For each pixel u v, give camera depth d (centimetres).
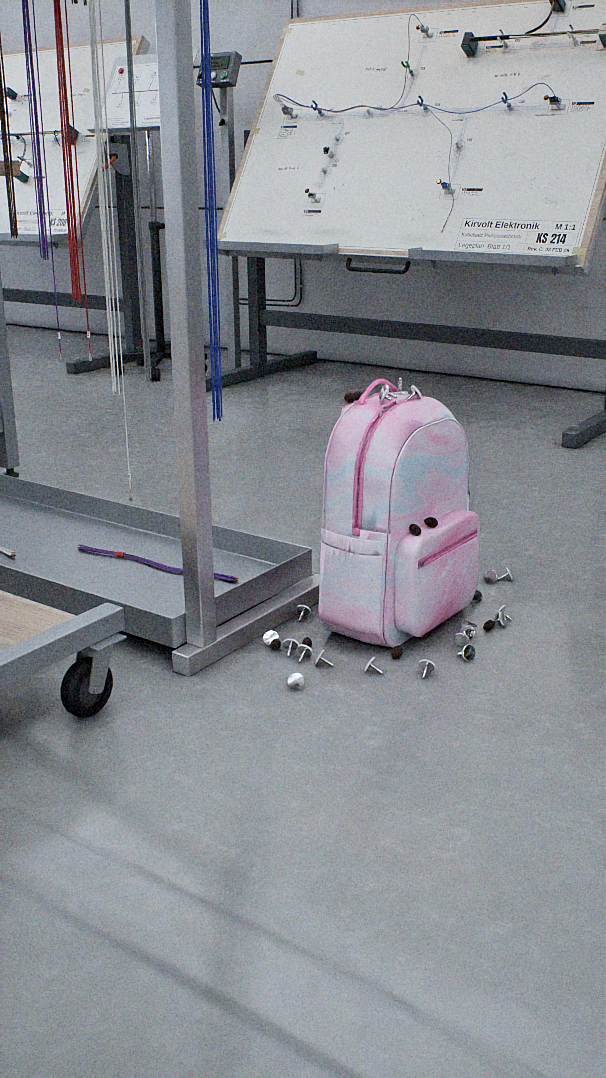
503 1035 107.7
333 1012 111.1
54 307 571.6
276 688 180.8
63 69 193.9
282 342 488.8
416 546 186.6
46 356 495.8
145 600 206.4
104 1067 104.1
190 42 156.0
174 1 151.7
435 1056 105.2
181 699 177.3
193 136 160.4
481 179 346.6
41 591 204.6
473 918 125.0
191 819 144.7
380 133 372.9
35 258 569.6
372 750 161.4
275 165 395.0
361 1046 106.6
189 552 181.8
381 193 366.3
